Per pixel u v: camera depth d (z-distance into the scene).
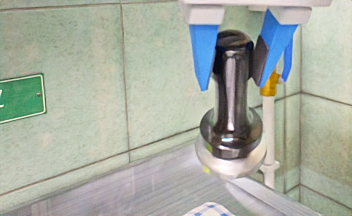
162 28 0.678
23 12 0.525
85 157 0.605
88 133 0.605
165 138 0.707
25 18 0.528
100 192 0.614
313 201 0.987
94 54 0.598
